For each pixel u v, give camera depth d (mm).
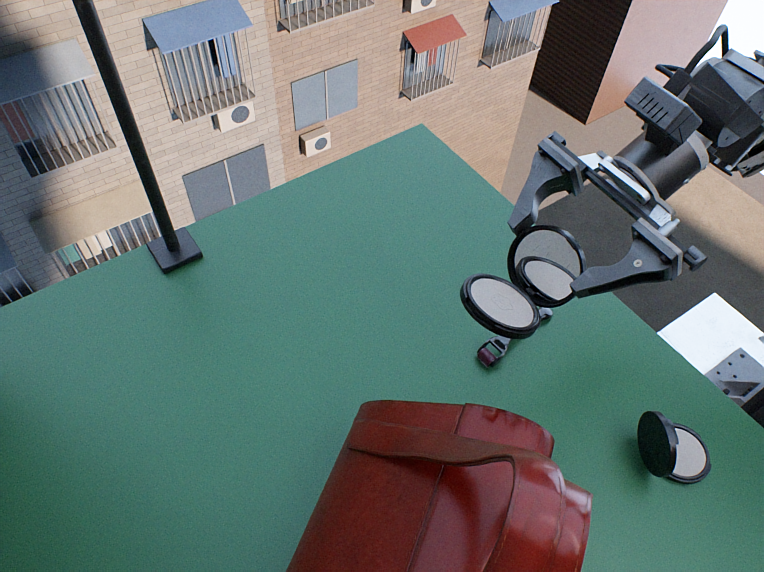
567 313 846
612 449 729
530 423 523
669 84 448
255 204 943
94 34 597
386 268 879
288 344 796
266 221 923
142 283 844
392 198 964
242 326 810
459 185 988
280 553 644
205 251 883
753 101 481
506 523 309
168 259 856
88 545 640
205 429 722
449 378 777
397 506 505
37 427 714
